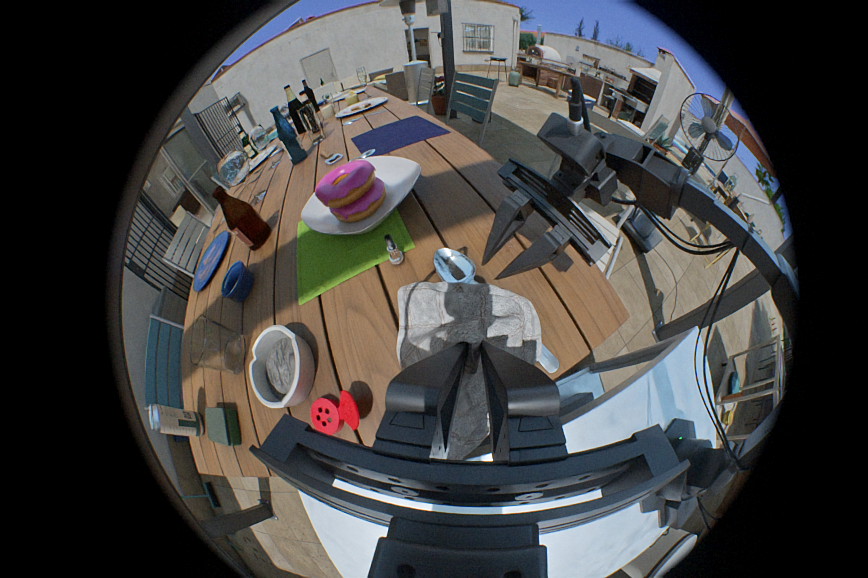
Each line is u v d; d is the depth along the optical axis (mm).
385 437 57
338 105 847
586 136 92
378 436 57
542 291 258
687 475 94
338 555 136
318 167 439
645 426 215
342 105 818
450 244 293
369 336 245
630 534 110
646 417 221
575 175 153
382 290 269
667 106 1193
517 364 89
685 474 97
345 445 55
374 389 219
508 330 162
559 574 102
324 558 407
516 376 77
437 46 3526
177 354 311
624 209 1346
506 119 2080
